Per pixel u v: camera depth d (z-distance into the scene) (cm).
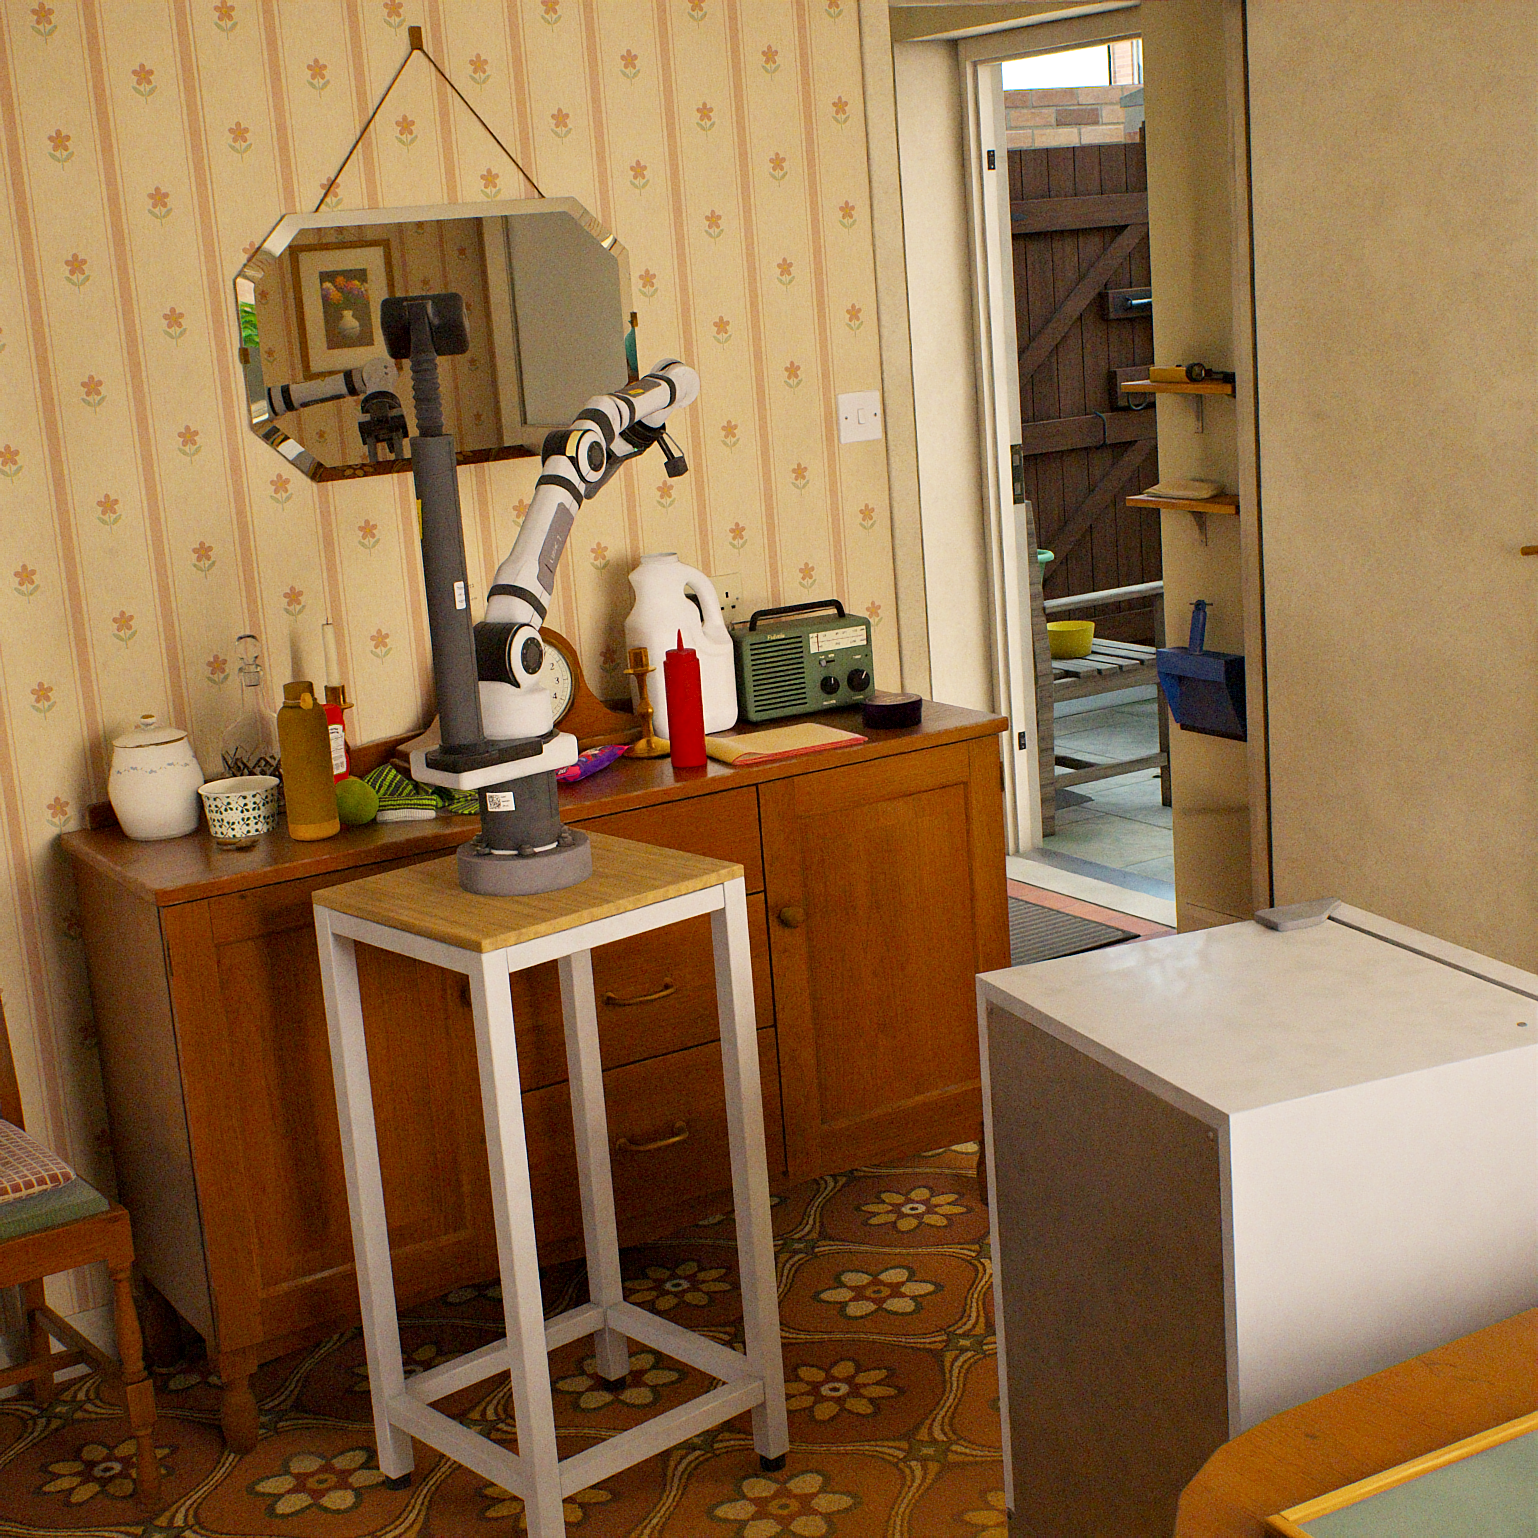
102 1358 332.7
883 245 414.2
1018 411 609.2
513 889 299.9
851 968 378.2
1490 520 423.2
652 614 381.9
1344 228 439.0
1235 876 524.5
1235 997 235.3
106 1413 354.9
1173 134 500.3
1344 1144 210.1
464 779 293.3
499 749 294.1
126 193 347.3
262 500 364.5
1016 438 610.1
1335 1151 209.9
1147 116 506.1
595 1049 339.2
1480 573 427.1
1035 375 778.6
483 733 294.5
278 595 368.0
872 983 380.7
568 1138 355.6
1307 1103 207.9
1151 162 507.5
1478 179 412.2
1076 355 786.2
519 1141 288.3
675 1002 361.9
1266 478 466.6
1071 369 785.9
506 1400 349.4
